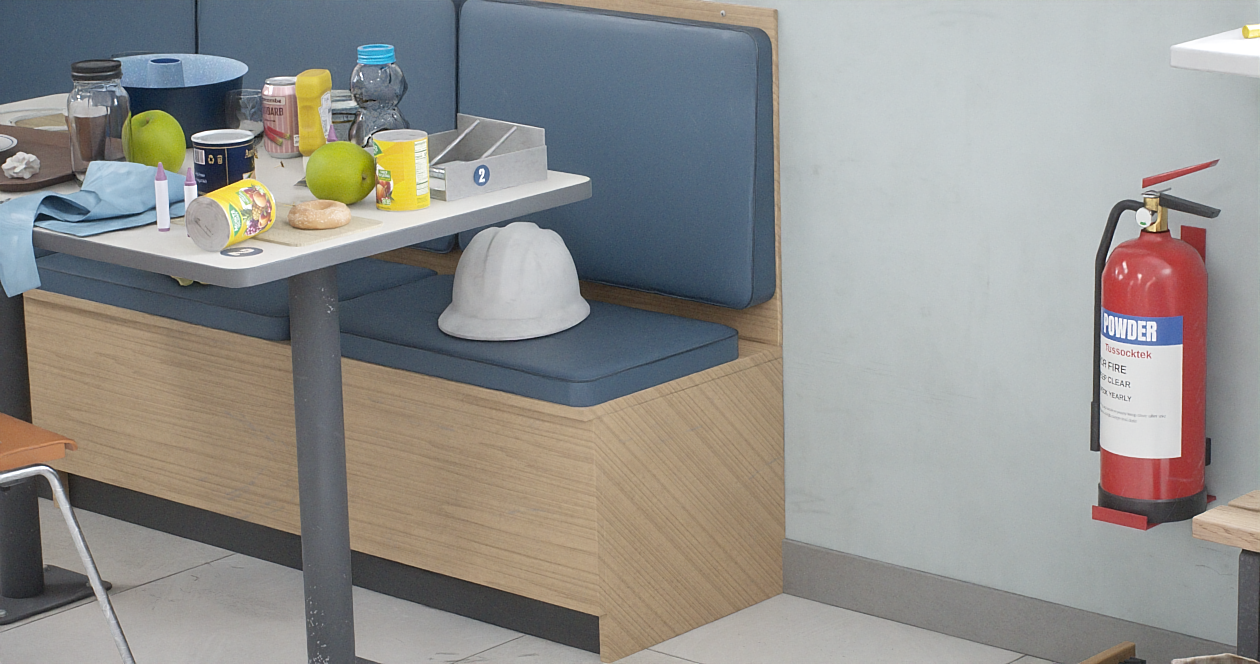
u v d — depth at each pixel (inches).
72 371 231.97
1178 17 188.84
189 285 223.34
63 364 232.46
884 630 209.40
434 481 210.50
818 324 210.52
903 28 201.51
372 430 213.27
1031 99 196.50
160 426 226.96
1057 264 197.69
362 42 228.75
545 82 218.33
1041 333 199.47
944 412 205.43
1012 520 203.72
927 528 208.16
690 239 212.07
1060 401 199.57
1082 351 197.80
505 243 209.39
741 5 208.87
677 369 205.68
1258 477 191.61
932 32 200.17
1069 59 194.19
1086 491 199.68
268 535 224.44
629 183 214.83
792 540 215.28
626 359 203.11
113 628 192.60
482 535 208.66
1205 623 196.04
